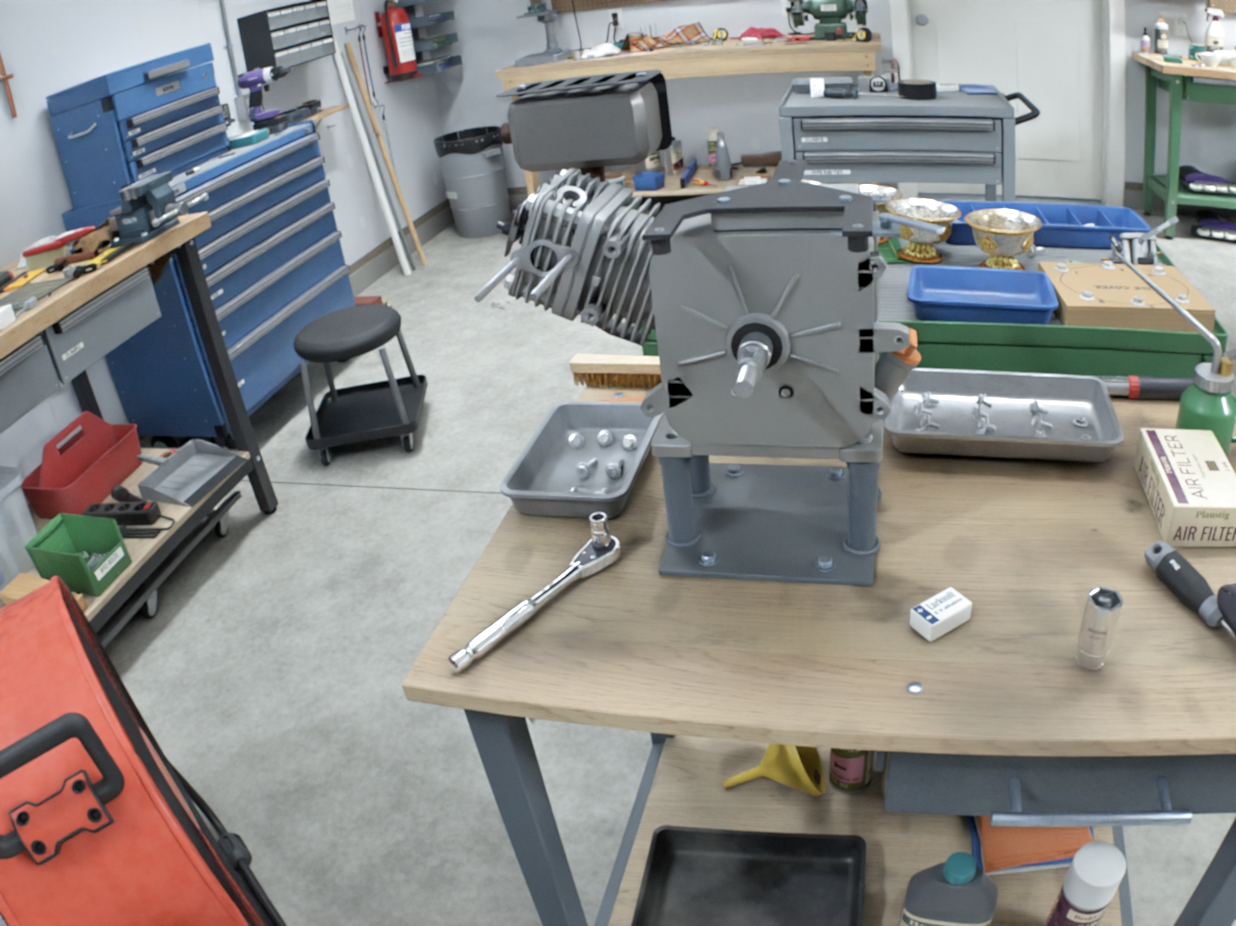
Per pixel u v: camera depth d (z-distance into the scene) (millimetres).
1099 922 962
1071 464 853
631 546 837
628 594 777
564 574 789
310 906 1382
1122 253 1147
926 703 621
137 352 2607
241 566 2318
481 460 2649
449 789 1600
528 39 4529
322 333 2626
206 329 2230
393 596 2133
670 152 4437
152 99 2361
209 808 1515
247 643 2031
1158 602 663
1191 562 695
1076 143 4129
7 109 2136
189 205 1979
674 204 666
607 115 740
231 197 2609
